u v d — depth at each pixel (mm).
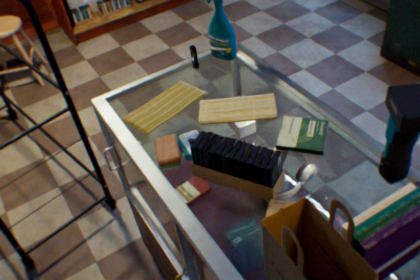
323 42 3425
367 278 801
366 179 2405
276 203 1104
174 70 1654
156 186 1235
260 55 3372
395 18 2965
